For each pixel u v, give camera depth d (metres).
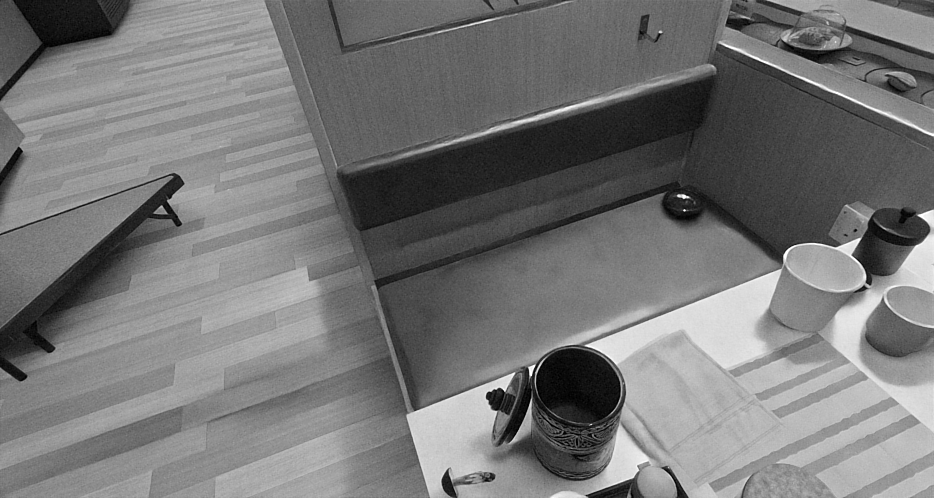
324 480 1.313
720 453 0.590
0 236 1.969
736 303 0.759
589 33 1.081
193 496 1.316
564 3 1.016
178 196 2.433
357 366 1.575
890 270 0.759
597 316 1.106
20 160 2.898
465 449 0.631
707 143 1.357
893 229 0.721
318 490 1.295
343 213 1.147
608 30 1.093
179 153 2.765
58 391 1.619
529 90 1.118
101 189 2.557
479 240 1.367
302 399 1.505
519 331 1.102
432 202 1.152
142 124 3.102
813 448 0.588
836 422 0.608
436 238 1.304
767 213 1.233
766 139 1.167
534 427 0.574
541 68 1.093
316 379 1.554
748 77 1.161
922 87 0.987
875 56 1.105
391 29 0.950
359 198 1.075
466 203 1.264
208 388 1.569
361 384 1.524
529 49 1.054
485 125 1.110
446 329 1.123
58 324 1.851
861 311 0.726
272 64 3.657
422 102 1.043
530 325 1.110
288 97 3.185
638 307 1.114
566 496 0.491
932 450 0.573
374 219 1.125
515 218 1.363
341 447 1.377
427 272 1.271
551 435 0.534
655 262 1.216
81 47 4.462
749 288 0.778
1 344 1.568
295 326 1.726
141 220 2.021
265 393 1.534
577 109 1.137
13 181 2.716
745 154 1.241
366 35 0.941
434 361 1.062
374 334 1.665
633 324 1.089
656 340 0.714
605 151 1.248
